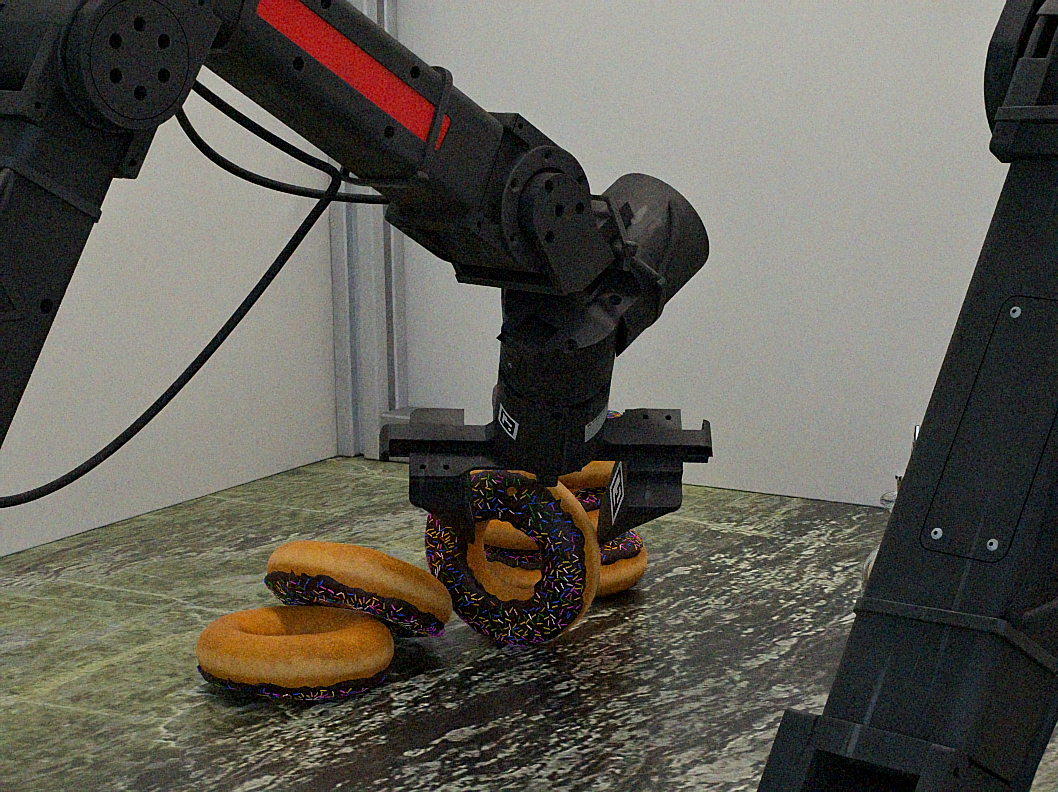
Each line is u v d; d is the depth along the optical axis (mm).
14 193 989
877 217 1688
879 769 730
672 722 1274
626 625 1449
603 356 1233
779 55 1707
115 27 993
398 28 1875
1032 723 740
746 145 1732
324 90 1092
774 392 1753
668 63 1755
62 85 994
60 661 1400
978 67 1631
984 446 749
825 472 1741
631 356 1812
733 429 1776
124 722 1291
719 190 1750
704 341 1777
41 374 1650
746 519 1697
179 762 1228
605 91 1787
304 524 1708
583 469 1479
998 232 777
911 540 751
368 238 1873
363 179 1166
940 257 1667
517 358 1235
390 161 1130
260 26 1064
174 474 1769
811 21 1690
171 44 1013
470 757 1227
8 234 989
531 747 1240
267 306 1838
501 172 1176
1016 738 735
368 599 1351
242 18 1054
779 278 1736
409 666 1378
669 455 1326
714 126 1743
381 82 1116
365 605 1353
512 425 1277
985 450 748
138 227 1715
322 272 1889
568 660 1383
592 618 1465
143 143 1026
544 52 1809
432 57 1863
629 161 1785
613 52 1778
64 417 1671
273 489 1815
